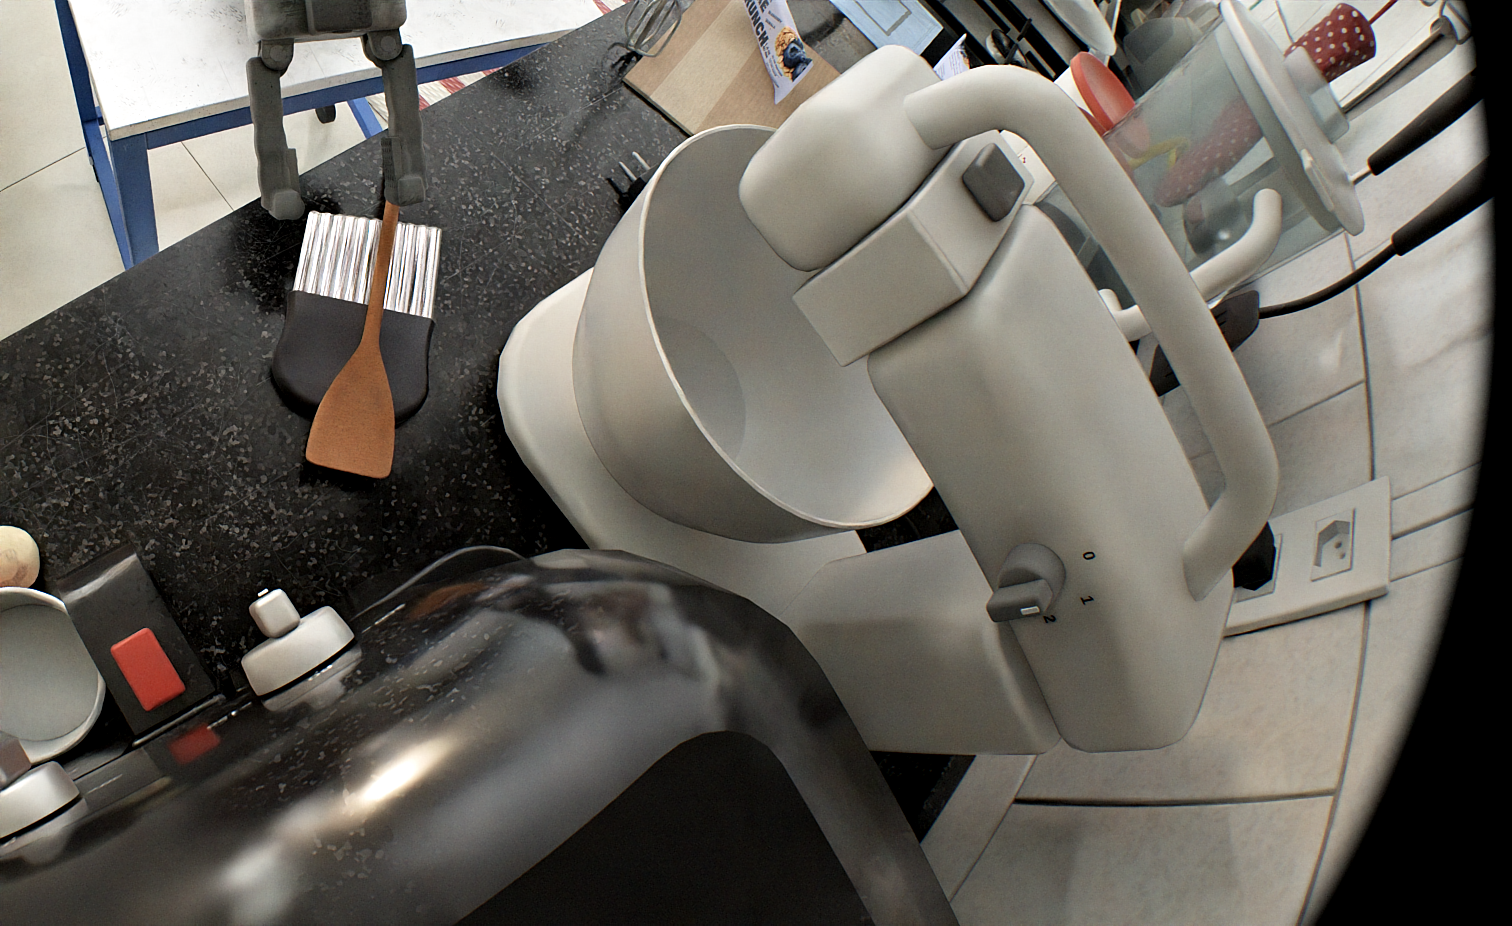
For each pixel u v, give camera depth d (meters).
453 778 0.107
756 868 0.088
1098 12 0.556
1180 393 0.308
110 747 0.262
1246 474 0.100
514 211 0.511
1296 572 0.120
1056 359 0.163
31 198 1.553
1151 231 0.128
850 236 0.215
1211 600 0.118
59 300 1.453
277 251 0.491
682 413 0.265
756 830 0.092
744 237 0.392
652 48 0.588
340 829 0.104
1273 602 0.127
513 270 0.490
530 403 0.418
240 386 0.450
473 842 0.098
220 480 0.425
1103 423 0.152
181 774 0.137
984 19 0.735
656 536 0.382
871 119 0.201
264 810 0.112
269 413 0.443
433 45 0.693
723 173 0.361
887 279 0.202
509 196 0.516
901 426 0.215
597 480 0.398
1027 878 0.170
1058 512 0.154
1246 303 0.207
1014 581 0.165
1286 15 0.334
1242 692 0.121
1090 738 0.140
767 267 0.392
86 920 0.098
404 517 0.417
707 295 0.422
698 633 0.117
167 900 0.100
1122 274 0.141
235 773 0.129
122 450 0.431
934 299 0.186
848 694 0.275
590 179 0.526
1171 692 0.110
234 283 0.480
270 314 0.471
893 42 0.634
